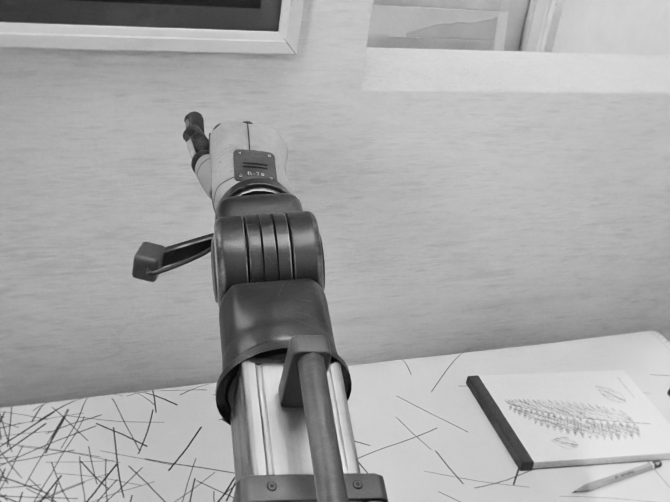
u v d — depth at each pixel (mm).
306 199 1058
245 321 574
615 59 1294
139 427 952
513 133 1127
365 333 1182
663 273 1343
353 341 1180
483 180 1142
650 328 1387
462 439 1012
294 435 519
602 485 972
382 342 1200
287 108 998
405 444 990
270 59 965
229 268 610
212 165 764
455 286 1203
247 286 597
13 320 989
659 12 1786
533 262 1236
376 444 984
